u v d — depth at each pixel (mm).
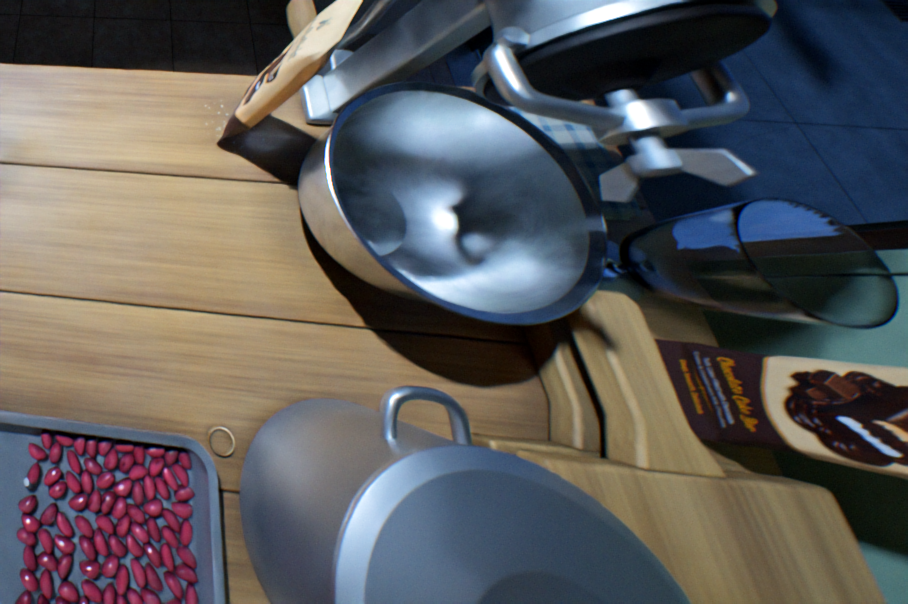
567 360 278
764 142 1124
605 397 253
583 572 160
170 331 320
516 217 285
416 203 337
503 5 217
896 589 233
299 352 308
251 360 308
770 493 218
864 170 1074
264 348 310
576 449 259
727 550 210
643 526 217
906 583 230
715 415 259
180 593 248
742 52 1245
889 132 1112
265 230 347
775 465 261
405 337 307
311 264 333
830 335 265
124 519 266
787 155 1105
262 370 305
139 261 343
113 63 1376
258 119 321
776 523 213
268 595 240
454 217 318
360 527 179
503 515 172
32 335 325
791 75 1203
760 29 154
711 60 174
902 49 1214
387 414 218
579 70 187
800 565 206
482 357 298
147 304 329
